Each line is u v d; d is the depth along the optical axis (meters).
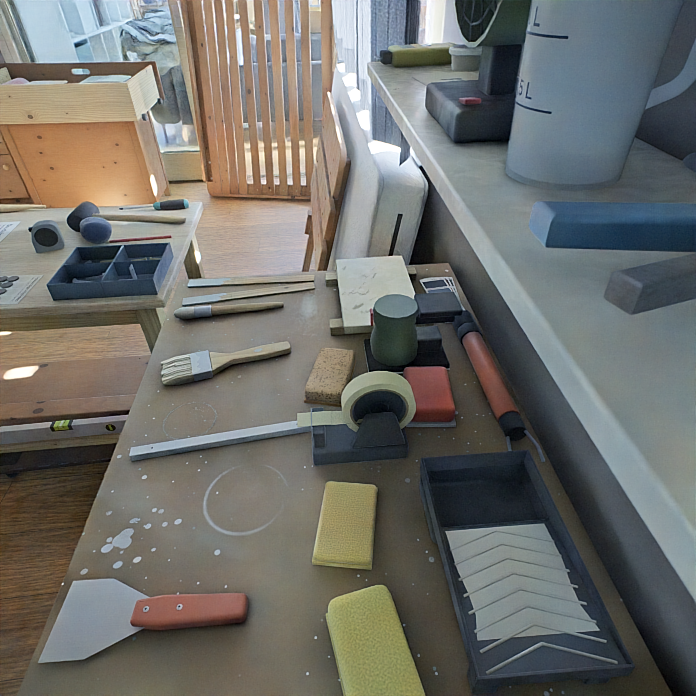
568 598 0.501
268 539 0.607
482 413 0.765
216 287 1.088
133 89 2.841
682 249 0.264
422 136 0.520
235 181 3.453
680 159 0.440
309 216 2.401
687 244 0.261
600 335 0.241
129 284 1.068
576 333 0.243
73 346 2.181
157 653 0.513
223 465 0.699
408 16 1.006
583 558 0.580
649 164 0.429
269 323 0.973
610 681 0.485
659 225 0.257
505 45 0.494
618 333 0.242
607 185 0.395
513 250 0.314
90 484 1.597
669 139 0.452
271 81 4.346
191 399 0.807
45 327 1.151
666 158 0.439
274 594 0.555
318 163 2.213
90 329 2.280
